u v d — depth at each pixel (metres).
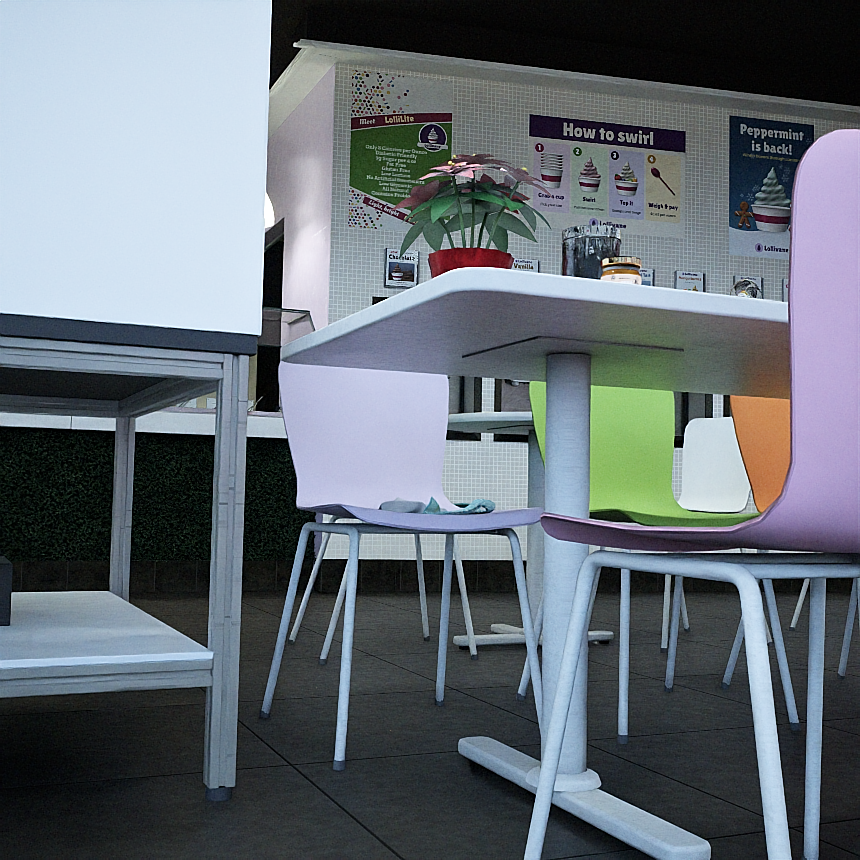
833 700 2.654
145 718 2.273
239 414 1.718
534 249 5.714
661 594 5.612
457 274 1.238
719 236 5.980
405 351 1.754
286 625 2.271
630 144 5.879
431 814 1.627
